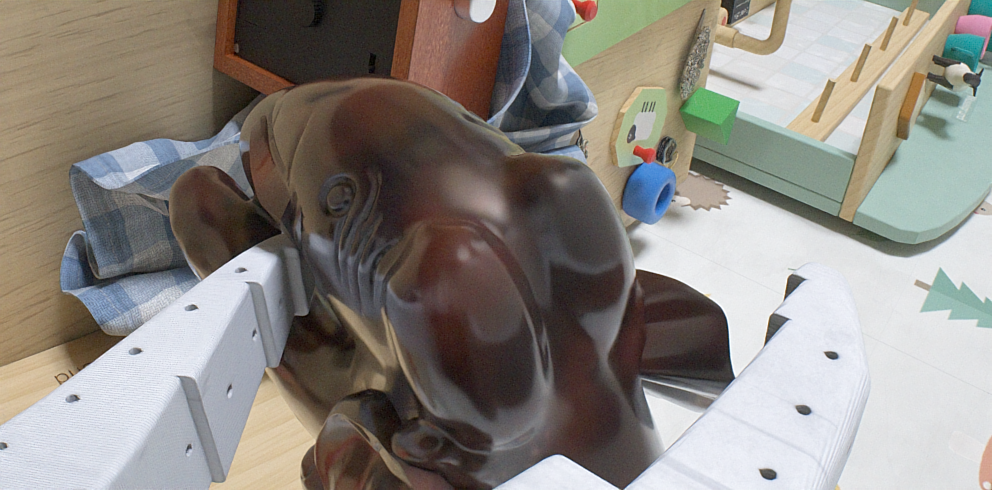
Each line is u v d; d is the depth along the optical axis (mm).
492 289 82
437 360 83
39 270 290
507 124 397
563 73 378
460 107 102
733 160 747
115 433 76
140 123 302
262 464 261
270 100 126
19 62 259
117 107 292
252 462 261
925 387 501
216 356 92
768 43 860
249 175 141
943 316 568
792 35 1059
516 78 265
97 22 275
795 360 75
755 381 74
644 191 621
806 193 697
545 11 348
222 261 142
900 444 458
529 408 85
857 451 457
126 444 75
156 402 81
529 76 385
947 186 693
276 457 265
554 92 373
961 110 846
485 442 86
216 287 103
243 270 107
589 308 89
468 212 88
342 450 111
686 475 63
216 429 90
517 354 83
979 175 710
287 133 109
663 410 506
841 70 950
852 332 78
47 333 302
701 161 804
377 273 91
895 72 640
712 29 664
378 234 91
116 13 279
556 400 88
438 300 82
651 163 636
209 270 146
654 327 101
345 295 98
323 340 130
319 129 102
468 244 83
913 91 687
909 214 652
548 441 88
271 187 110
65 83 274
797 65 961
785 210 719
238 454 264
